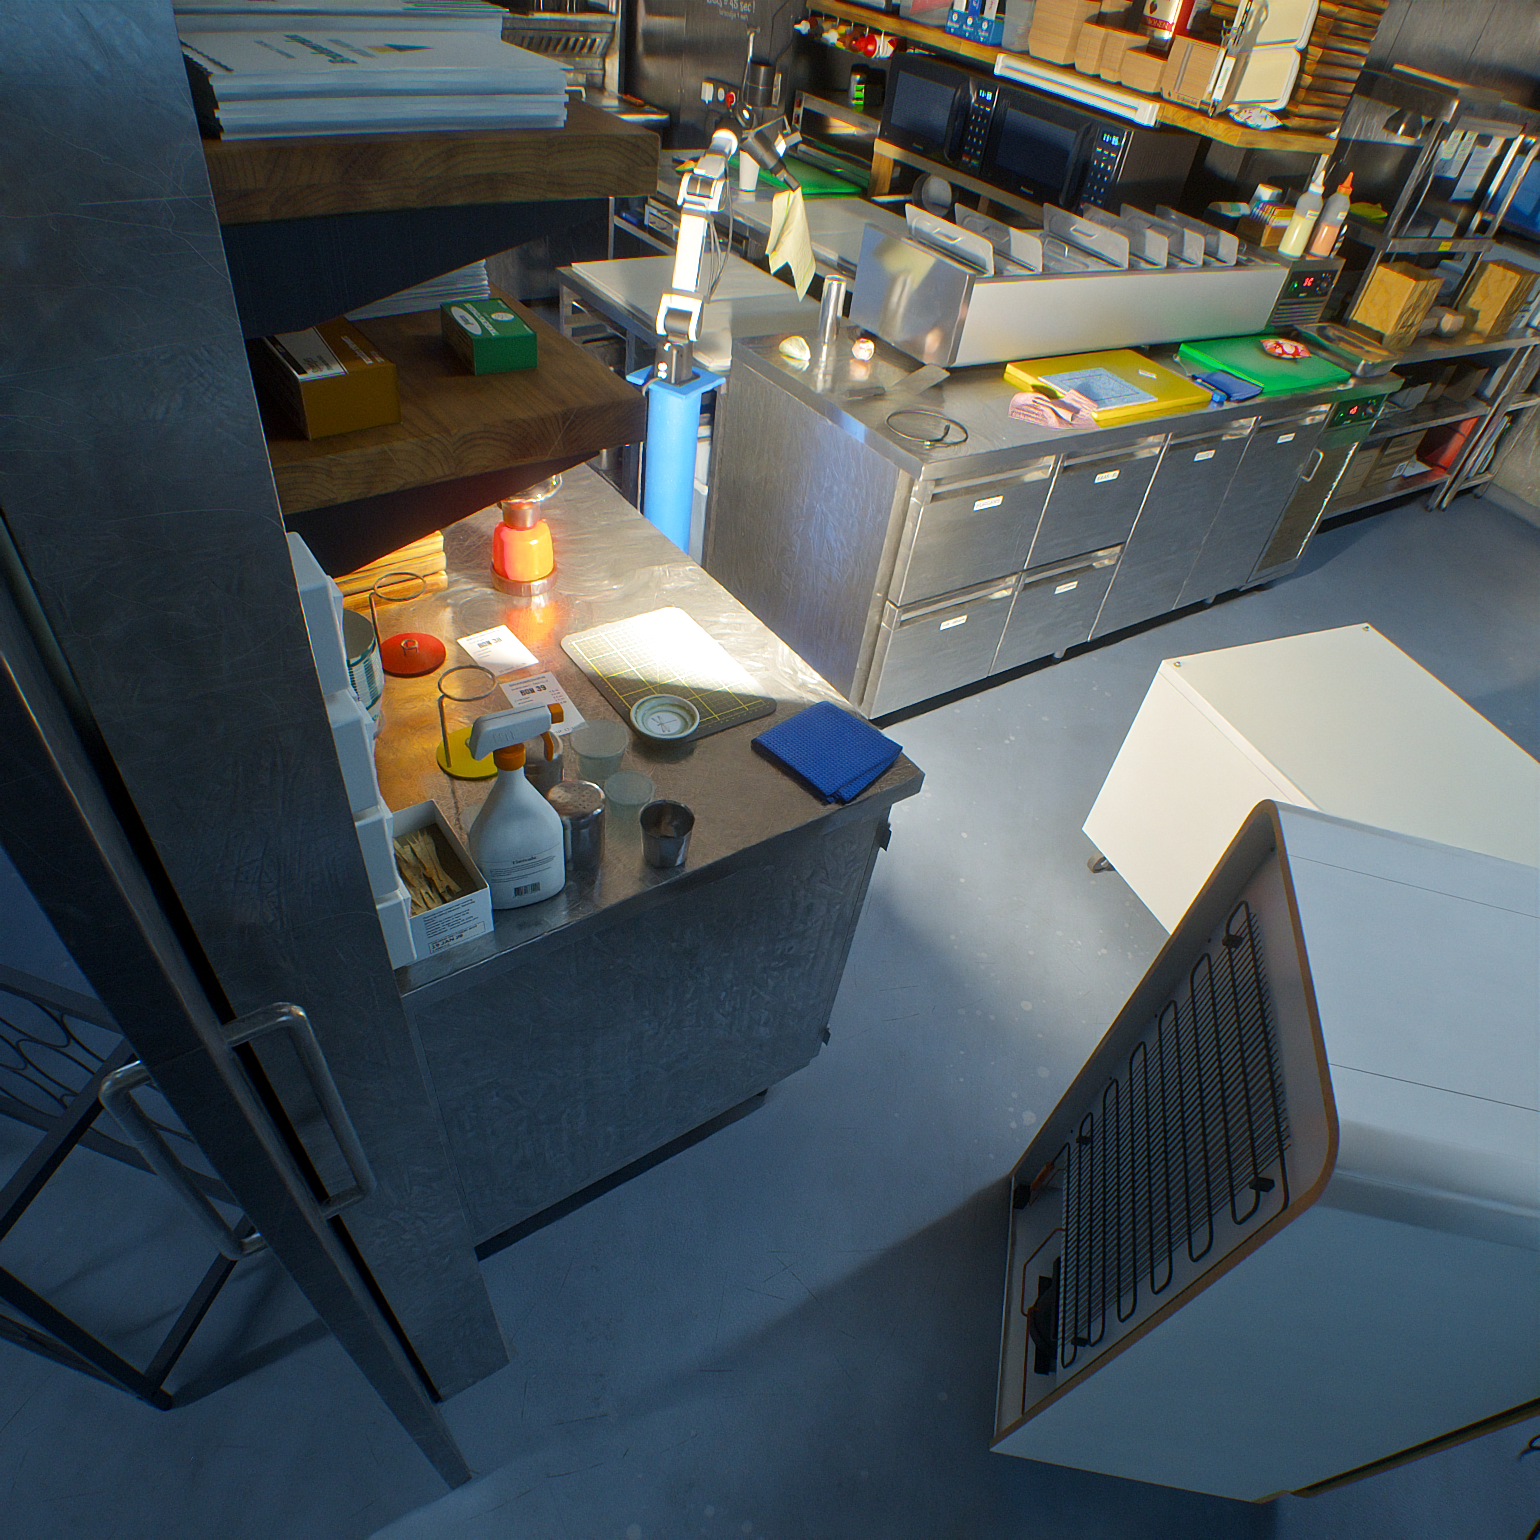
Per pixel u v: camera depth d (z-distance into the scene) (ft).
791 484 8.314
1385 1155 2.855
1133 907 8.470
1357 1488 5.505
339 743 2.170
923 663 8.806
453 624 5.031
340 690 2.147
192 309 1.372
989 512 7.886
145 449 1.462
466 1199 5.008
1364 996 3.243
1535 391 15.063
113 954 1.529
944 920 8.092
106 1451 4.828
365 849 2.426
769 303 9.791
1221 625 11.871
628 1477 5.139
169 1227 5.649
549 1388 5.389
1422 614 12.954
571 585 5.388
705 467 10.141
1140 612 10.573
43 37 1.077
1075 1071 7.277
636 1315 5.729
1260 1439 4.561
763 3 12.378
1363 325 11.070
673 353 7.188
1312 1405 4.124
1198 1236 3.924
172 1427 4.956
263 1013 2.219
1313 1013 3.205
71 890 1.407
